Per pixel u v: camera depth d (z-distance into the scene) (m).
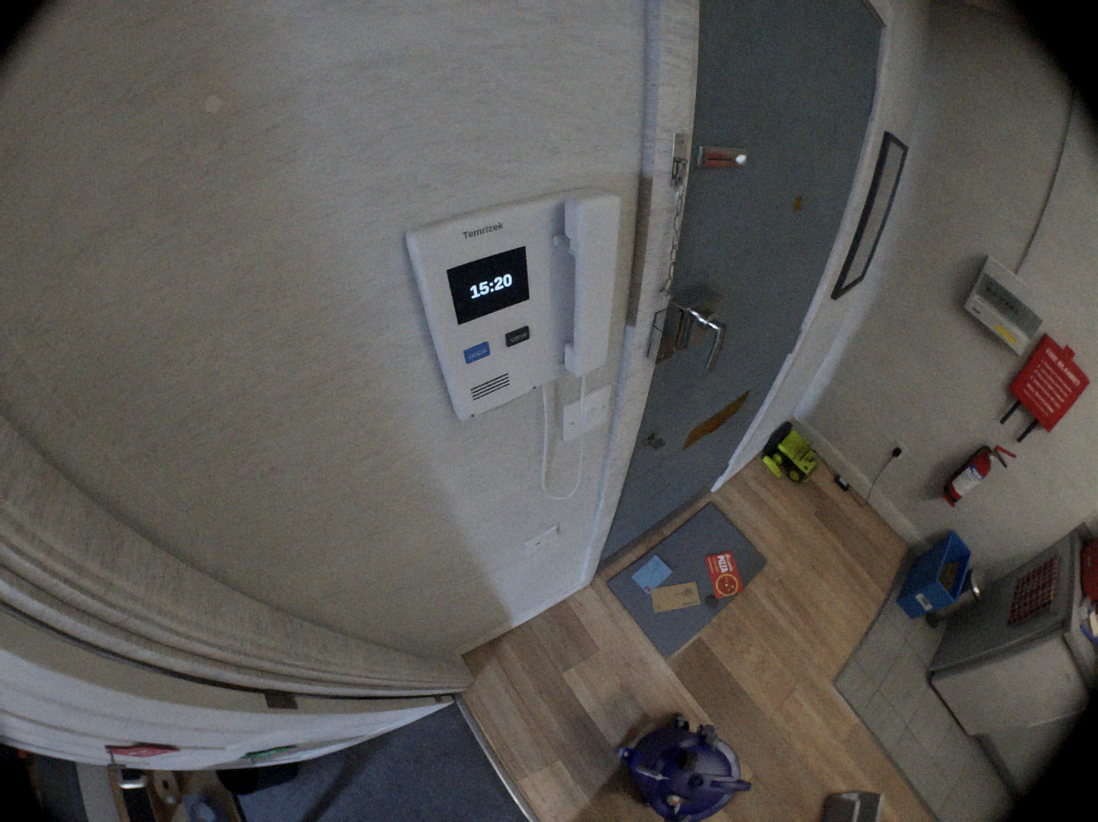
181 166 0.133
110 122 0.080
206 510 0.298
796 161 0.438
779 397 1.357
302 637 0.376
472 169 0.251
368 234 0.244
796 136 0.398
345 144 0.191
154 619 0.168
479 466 0.511
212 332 0.215
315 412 0.316
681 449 0.970
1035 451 0.538
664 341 0.485
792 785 0.694
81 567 0.113
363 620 0.653
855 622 1.115
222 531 0.327
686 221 0.410
